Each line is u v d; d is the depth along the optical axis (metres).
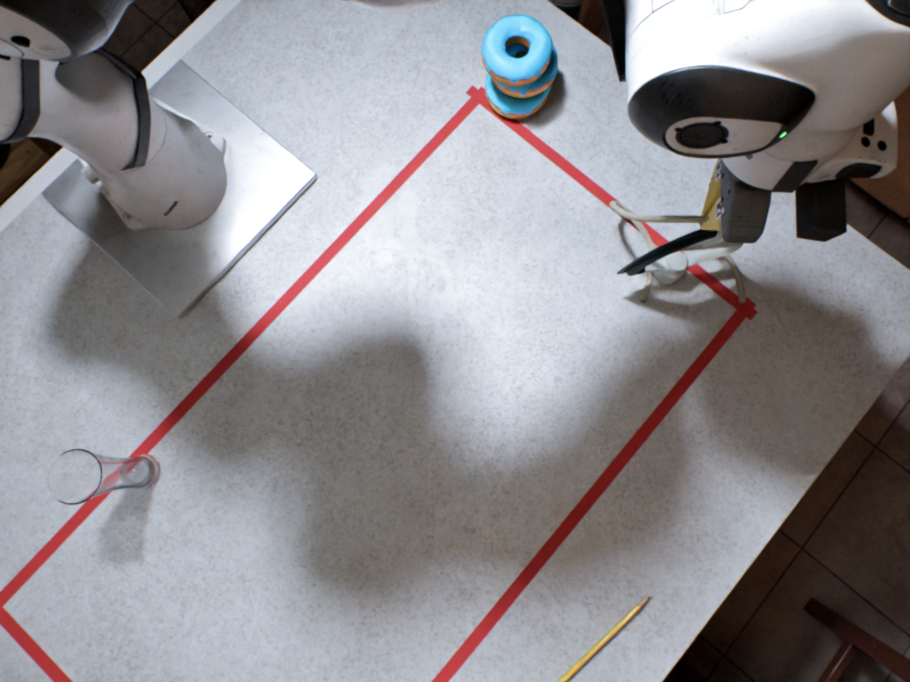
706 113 0.361
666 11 0.363
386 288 0.831
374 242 0.842
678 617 0.753
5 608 0.765
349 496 0.783
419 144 0.867
